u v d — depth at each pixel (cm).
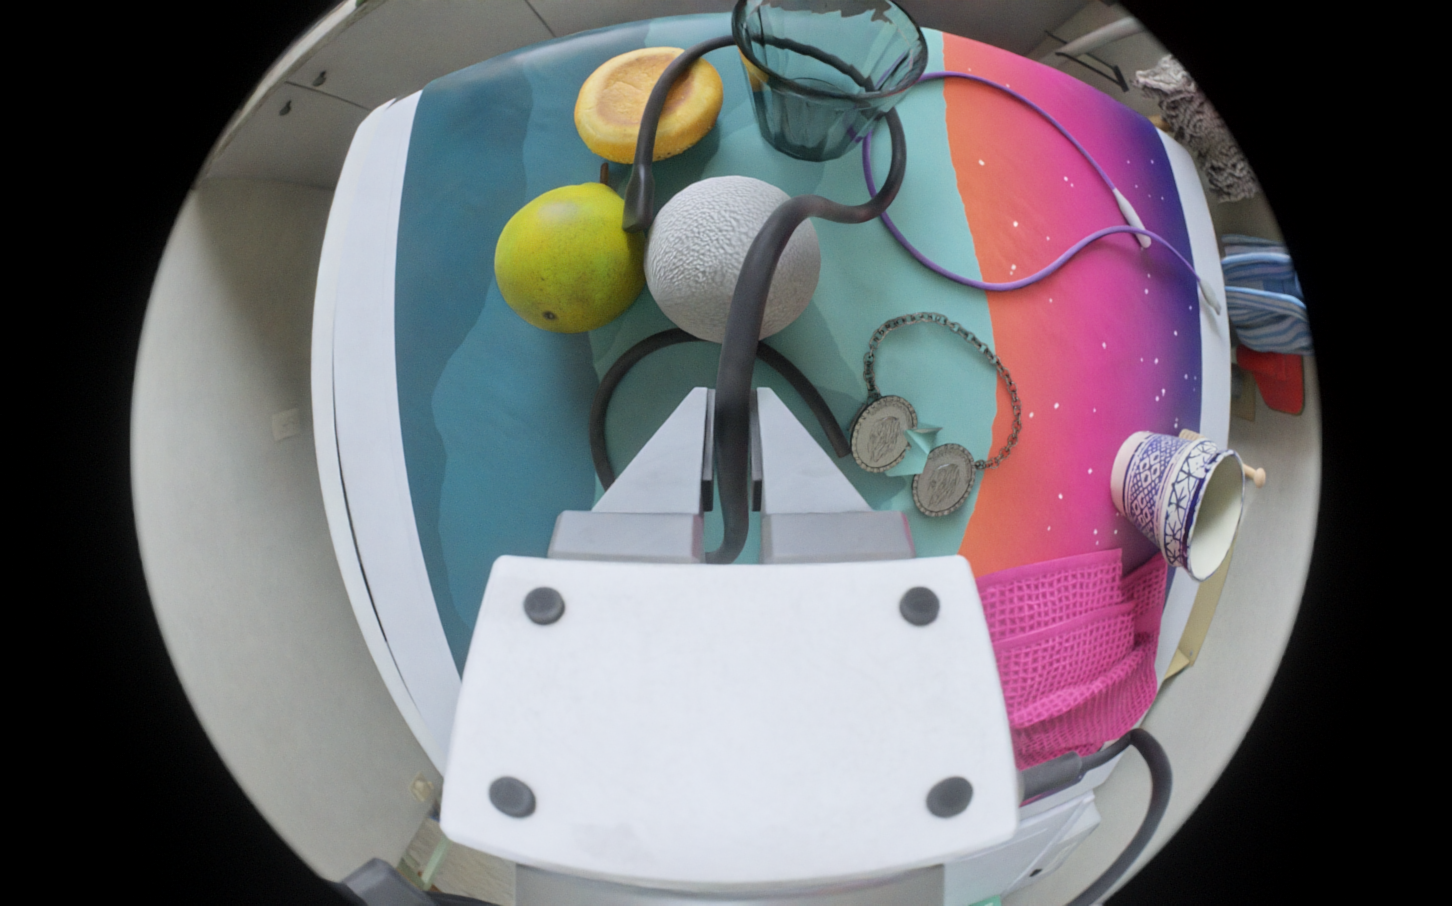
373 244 25.7
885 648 6.4
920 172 23.5
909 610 6.6
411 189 24.7
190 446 53.2
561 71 22.8
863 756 5.2
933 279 24.7
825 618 6.8
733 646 6.5
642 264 21.3
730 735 5.5
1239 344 26.3
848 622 6.7
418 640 31.4
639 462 10.9
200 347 54.7
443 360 26.9
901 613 6.7
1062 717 26.0
